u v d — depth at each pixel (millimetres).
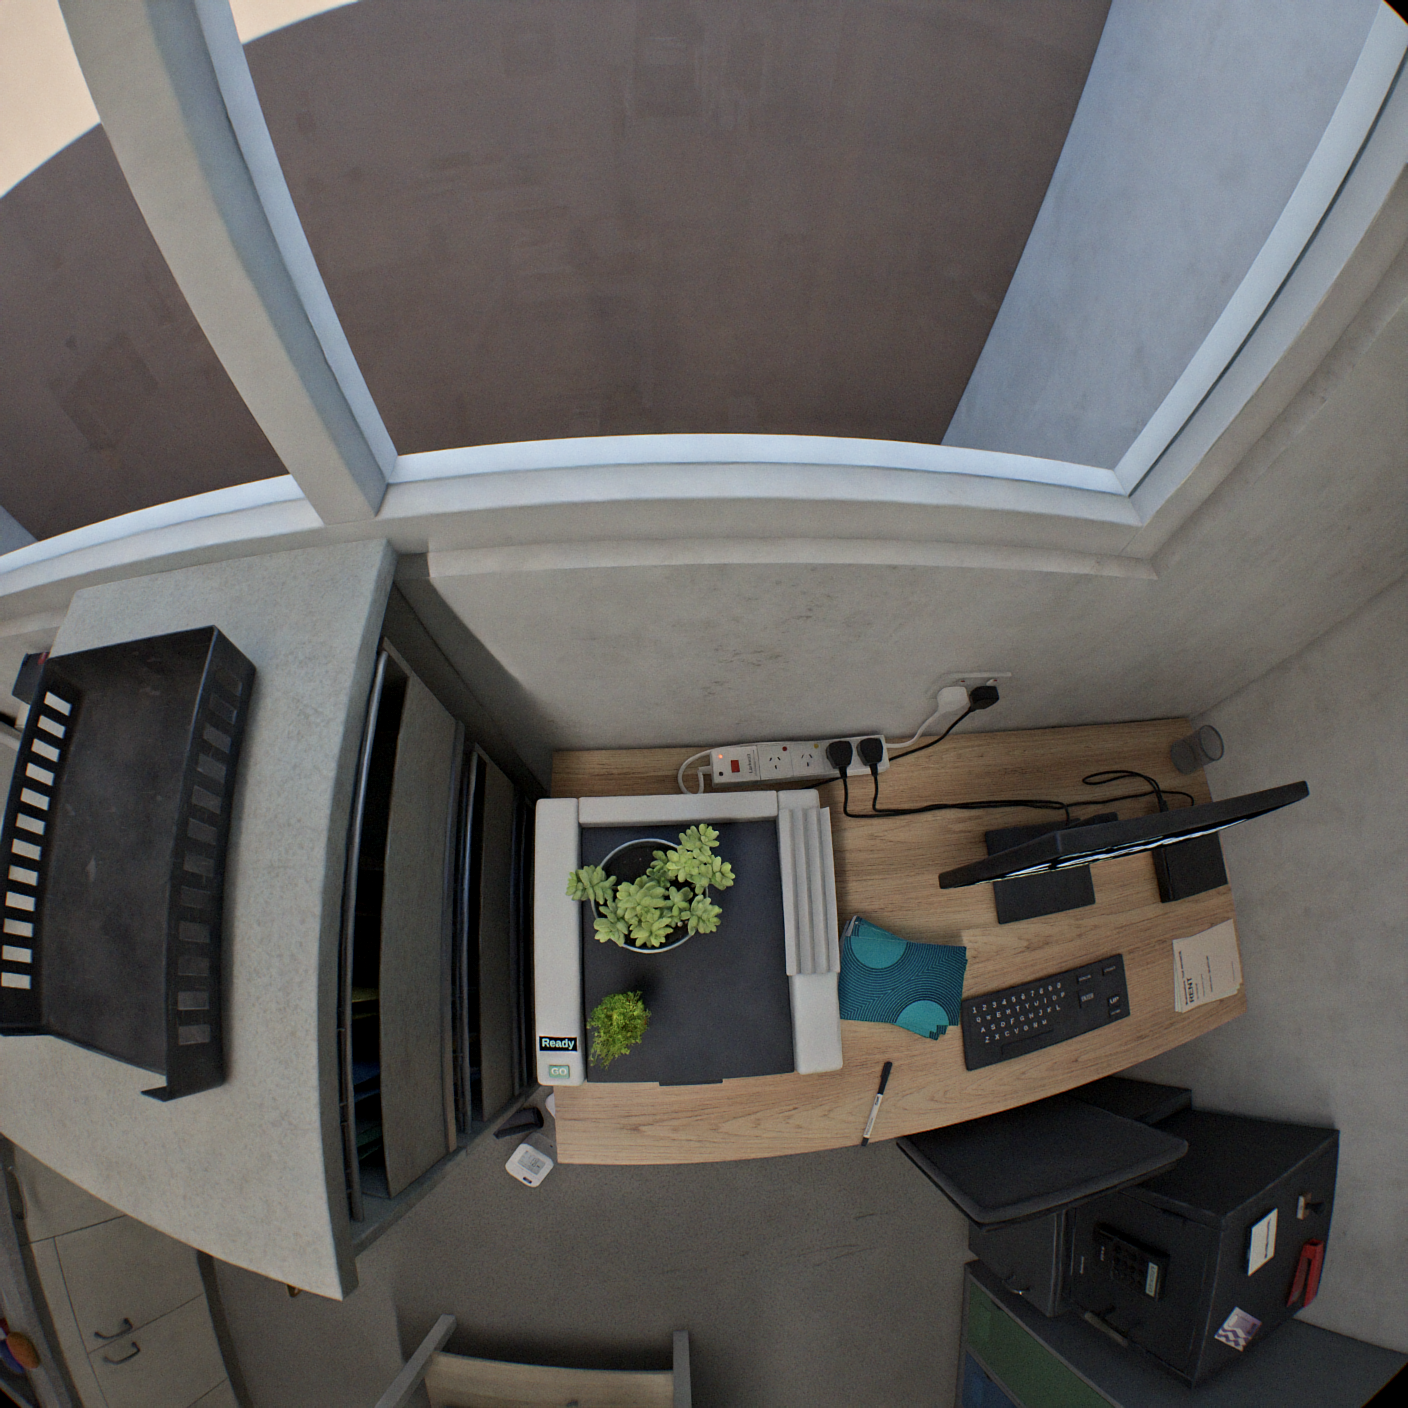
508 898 929
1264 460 379
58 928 293
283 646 418
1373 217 137
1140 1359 437
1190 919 865
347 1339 879
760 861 737
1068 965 842
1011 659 758
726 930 698
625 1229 1172
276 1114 268
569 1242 1144
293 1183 247
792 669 758
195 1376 495
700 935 695
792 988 651
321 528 487
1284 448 350
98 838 332
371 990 566
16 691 497
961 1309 1010
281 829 355
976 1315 915
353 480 439
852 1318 1027
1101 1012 789
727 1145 728
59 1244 416
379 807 711
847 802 970
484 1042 712
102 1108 238
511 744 970
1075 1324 648
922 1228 1159
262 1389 673
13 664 568
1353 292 202
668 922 604
